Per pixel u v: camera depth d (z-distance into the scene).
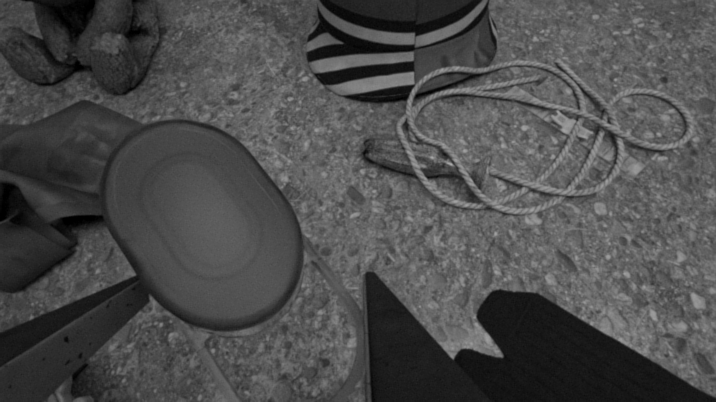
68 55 0.477
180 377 0.317
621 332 0.311
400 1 0.361
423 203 0.381
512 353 0.306
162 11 0.565
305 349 0.321
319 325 0.330
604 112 0.414
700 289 0.323
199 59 0.508
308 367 0.314
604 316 0.318
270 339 0.327
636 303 0.321
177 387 0.314
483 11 0.420
